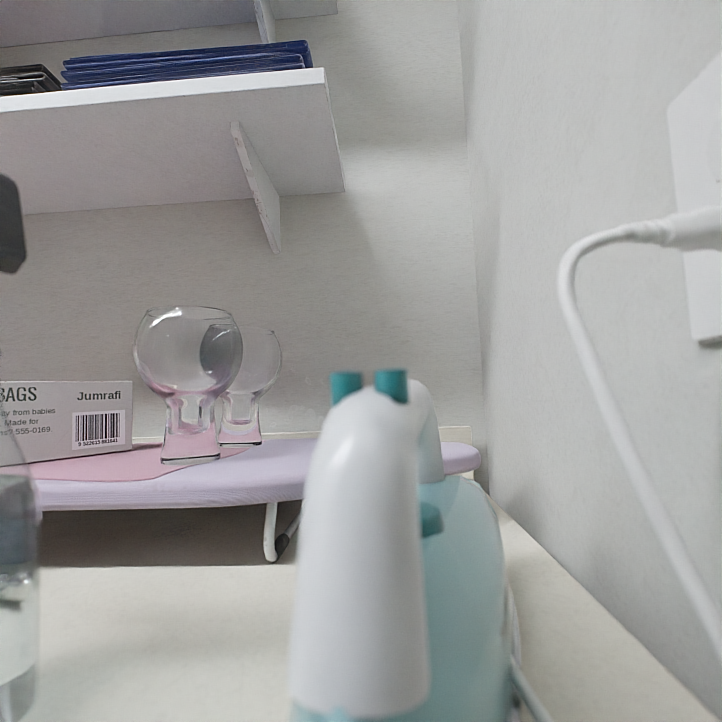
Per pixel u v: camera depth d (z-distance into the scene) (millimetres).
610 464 295
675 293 223
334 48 721
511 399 518
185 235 711
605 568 308
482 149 599
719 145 181
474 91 628
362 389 143
